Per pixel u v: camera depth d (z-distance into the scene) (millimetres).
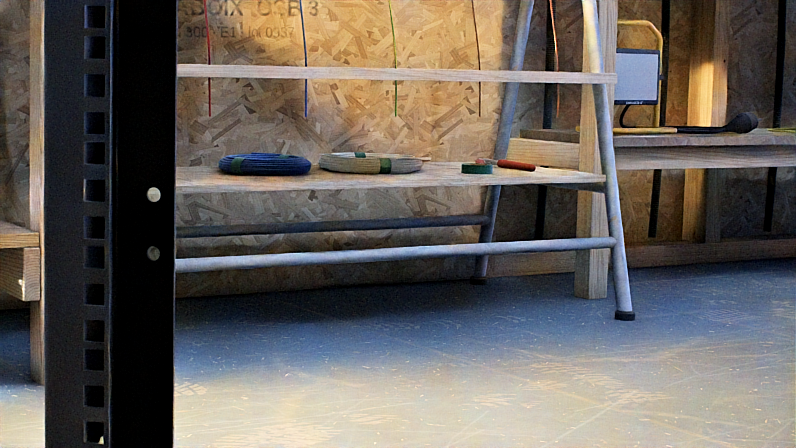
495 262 3047
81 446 652
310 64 2765
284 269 2782
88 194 687
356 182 2332
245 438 1712
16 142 2492
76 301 646
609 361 2210
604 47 2746
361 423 1796
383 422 1804
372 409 1870
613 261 2585
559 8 3159
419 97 2896
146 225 715
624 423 1828
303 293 2778
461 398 1943
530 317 2576
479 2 2946
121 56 709
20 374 2020
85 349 649
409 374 2084
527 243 2485
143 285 718
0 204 2488
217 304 2631
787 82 3531
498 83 2990
